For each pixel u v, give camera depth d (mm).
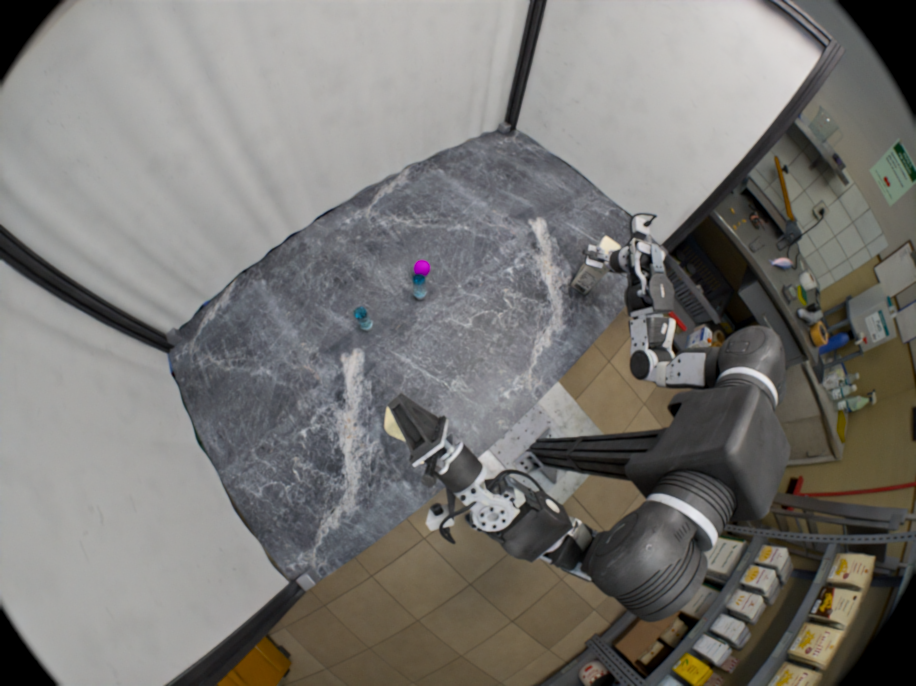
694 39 327
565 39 615
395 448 668
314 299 777
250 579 443
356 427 678
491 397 718
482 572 1156
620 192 921
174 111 311
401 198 906
